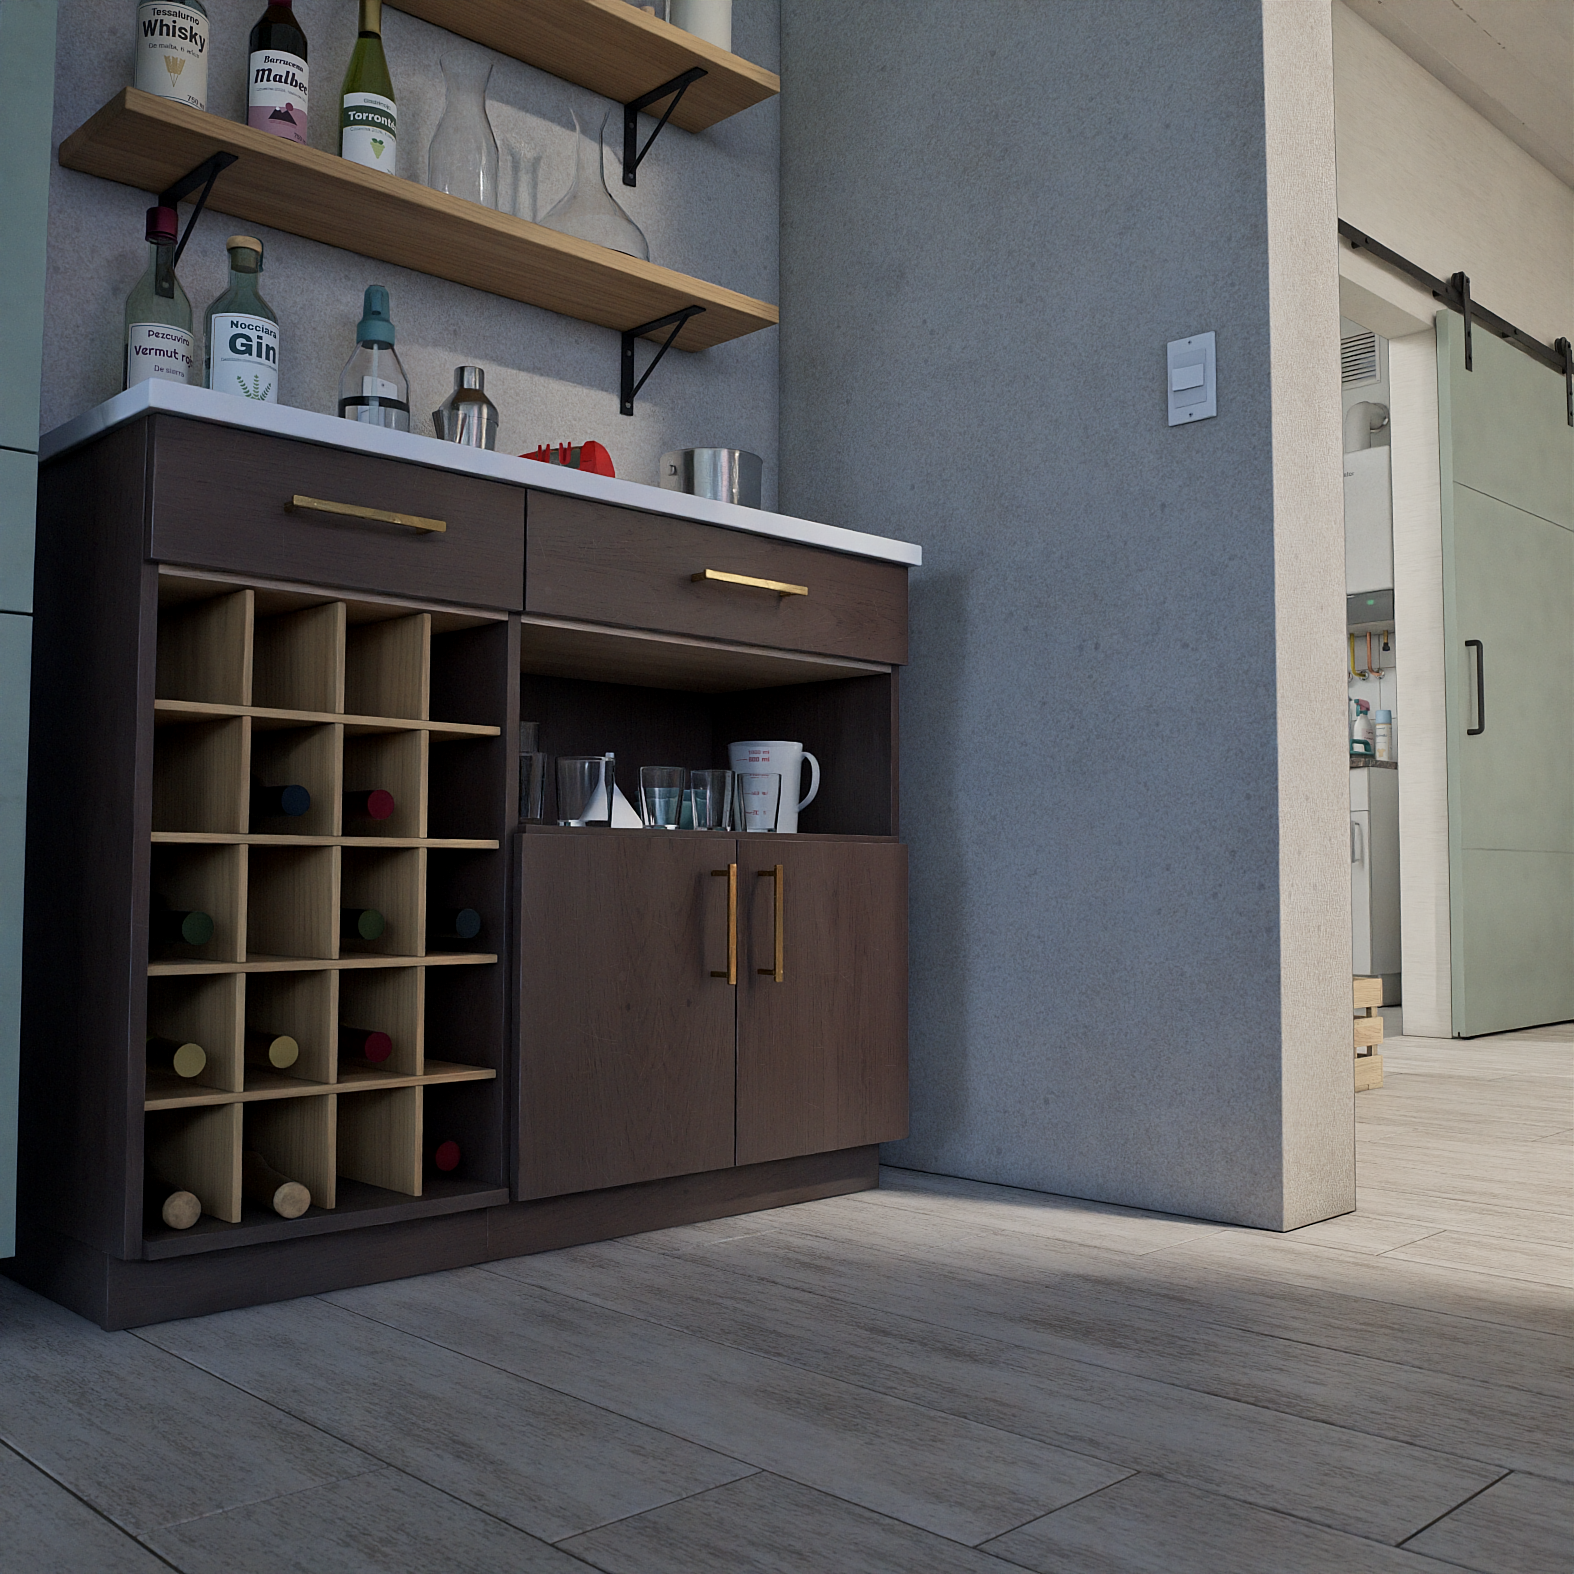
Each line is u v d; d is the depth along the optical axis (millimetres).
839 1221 2159
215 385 1833
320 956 1771
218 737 1733
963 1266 1908
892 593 2372
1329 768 2222
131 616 1625
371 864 1911
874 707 2414
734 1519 1146
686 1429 1336
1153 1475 1236
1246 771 2157
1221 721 2188
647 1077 2015
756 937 2154
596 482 1977
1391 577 6106
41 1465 1237
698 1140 2069
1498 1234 2074
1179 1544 1101
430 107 2363
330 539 1739
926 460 2589
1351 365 6790
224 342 1834
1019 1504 1175
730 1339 1601
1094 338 2365
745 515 2151
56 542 1784
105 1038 1626
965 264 2548
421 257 2282
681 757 2624
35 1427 1322
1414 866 4770
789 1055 2188
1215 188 2229
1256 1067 2127
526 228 2218
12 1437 1297
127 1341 1574
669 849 2055
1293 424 2192
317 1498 1178
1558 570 5248
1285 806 2133
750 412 2794
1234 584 2183
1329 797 2219
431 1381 1459
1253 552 2164
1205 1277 1854
